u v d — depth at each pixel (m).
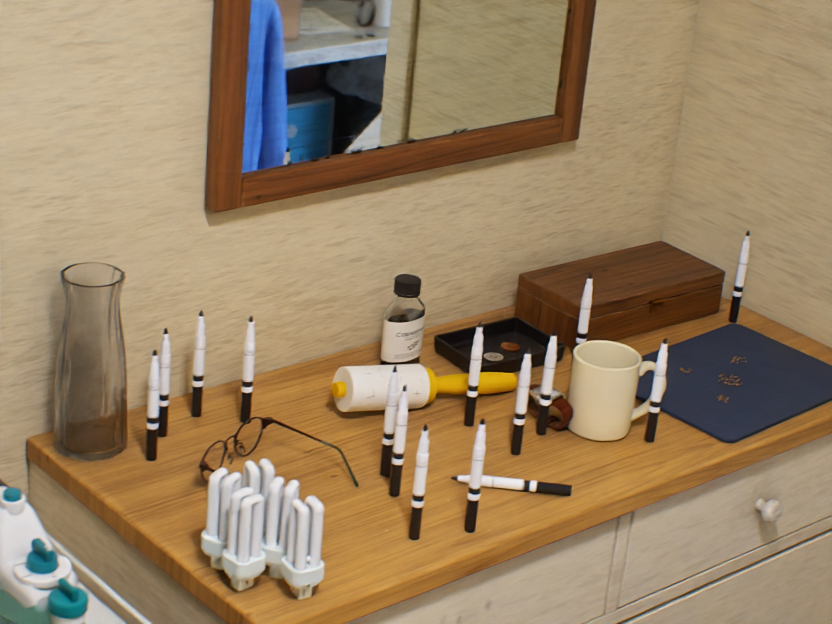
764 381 2.321
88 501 1.947
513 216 2.427
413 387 2.140
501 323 2.378
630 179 2.558
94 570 1.977
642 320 2.423
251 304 2.180
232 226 2.116
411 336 2.251
